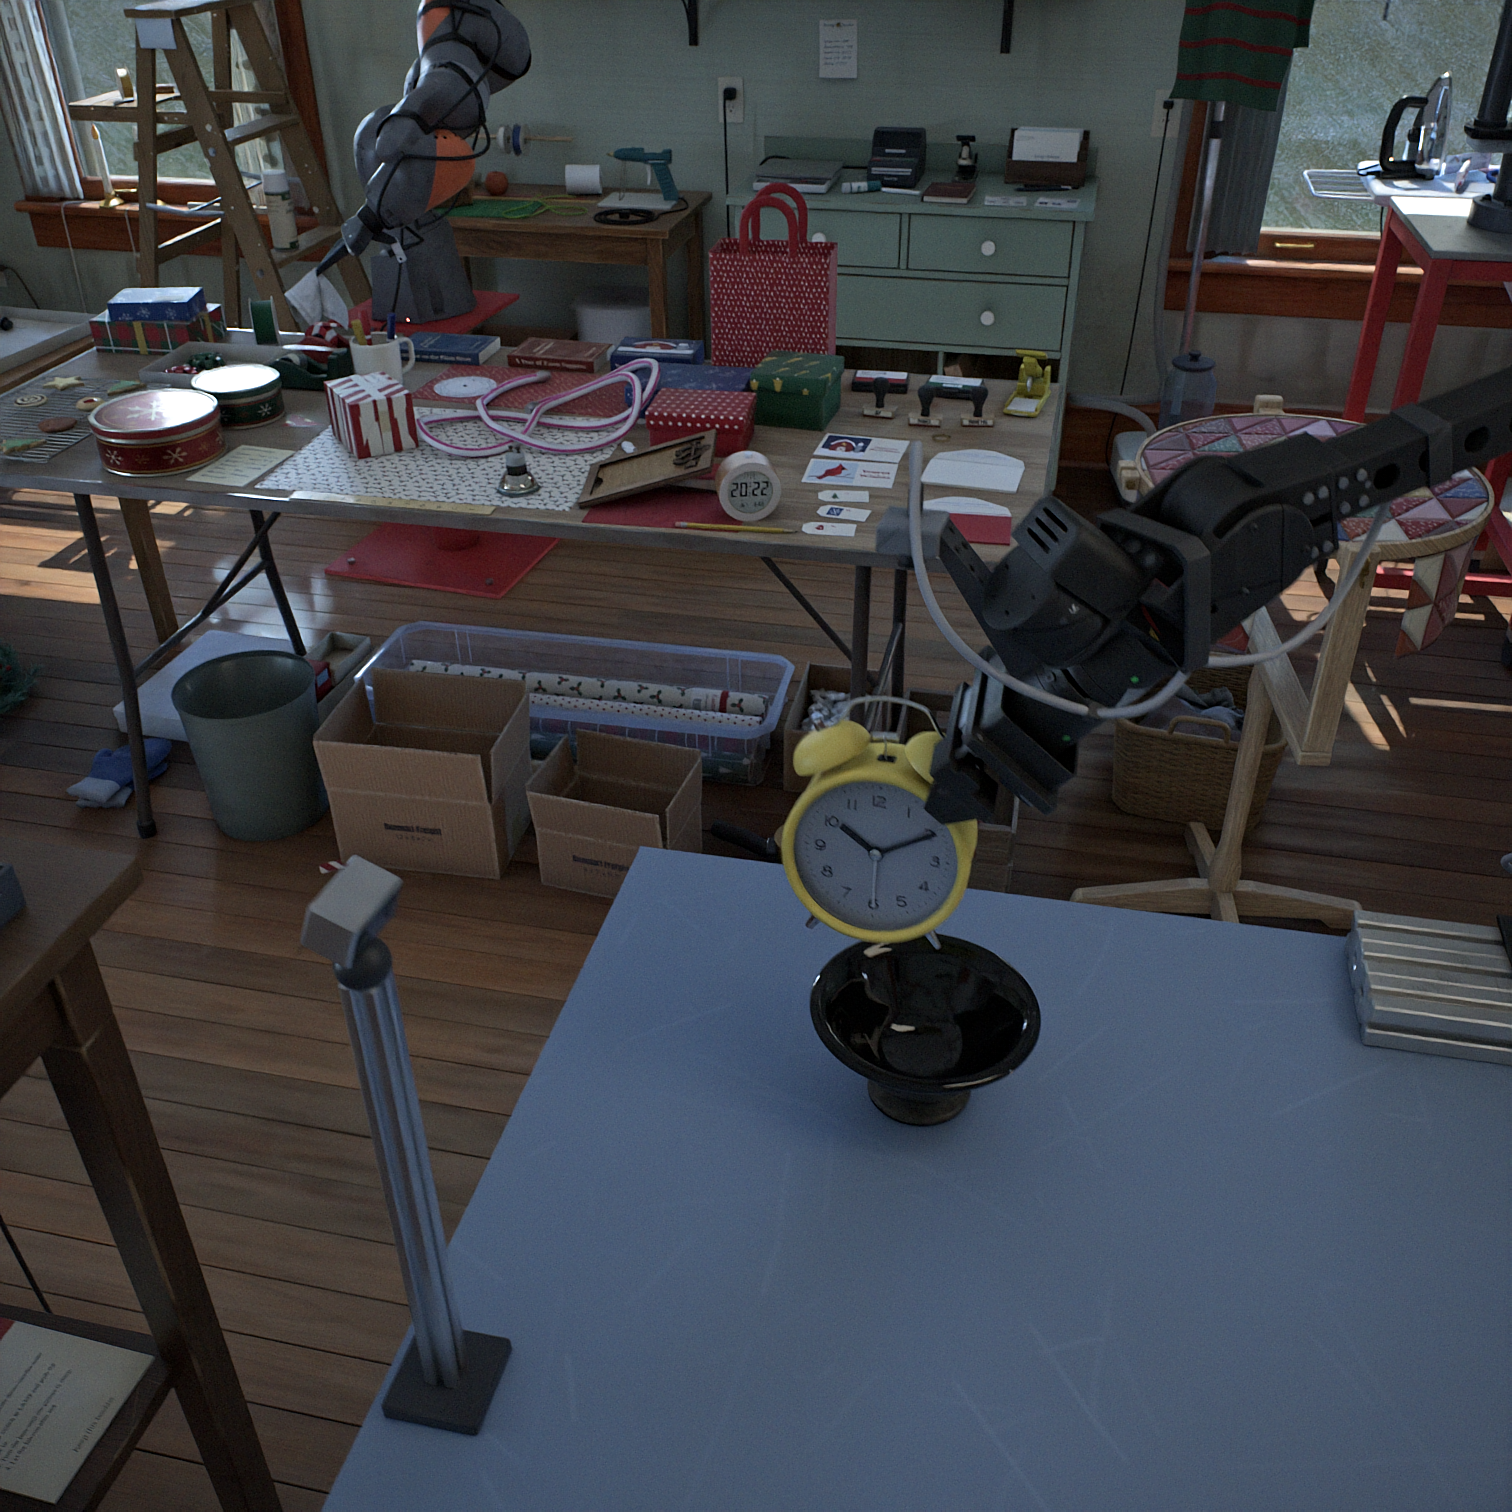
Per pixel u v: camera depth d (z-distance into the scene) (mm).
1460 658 3226
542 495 2157
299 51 4040
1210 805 2649
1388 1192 997
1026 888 2543
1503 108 2751
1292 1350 895
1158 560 767
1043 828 2693
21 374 2705
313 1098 2137
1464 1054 1099
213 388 2377
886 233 3549
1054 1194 997
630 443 2301
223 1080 2168
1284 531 755
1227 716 2719
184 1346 1286
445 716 2678
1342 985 1173
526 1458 839
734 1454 841
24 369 2729
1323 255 3789
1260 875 2570
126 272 4550
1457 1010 1090
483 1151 2050
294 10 3983
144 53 3630
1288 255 3808
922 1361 890
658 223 3674
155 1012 2294
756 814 2736
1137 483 2029
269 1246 1916
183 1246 1255
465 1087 2153
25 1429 1249
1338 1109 1061
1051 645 781
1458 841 2651
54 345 2824
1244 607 776
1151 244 3835
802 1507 814
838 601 3474
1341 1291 931
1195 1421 856
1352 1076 1089
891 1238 967
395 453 2303
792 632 3344
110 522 3890
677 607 3453
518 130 3917
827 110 3835
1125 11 3560
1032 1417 859
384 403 2257
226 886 2562
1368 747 2919
